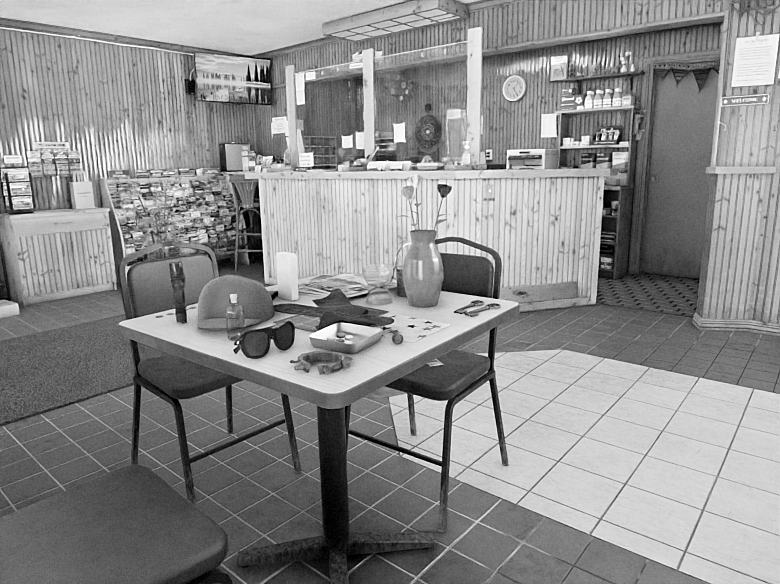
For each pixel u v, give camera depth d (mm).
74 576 869
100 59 5153
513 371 2958
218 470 2026
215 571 950
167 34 5252
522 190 3948
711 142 4901
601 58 5251
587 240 4194
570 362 3075
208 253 2080
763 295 3491
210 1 4252
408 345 1141
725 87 3425
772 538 1586
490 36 4415
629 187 5220
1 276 4759
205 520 1012
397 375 1028
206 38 5463
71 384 2843
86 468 2044
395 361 1048
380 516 1745
